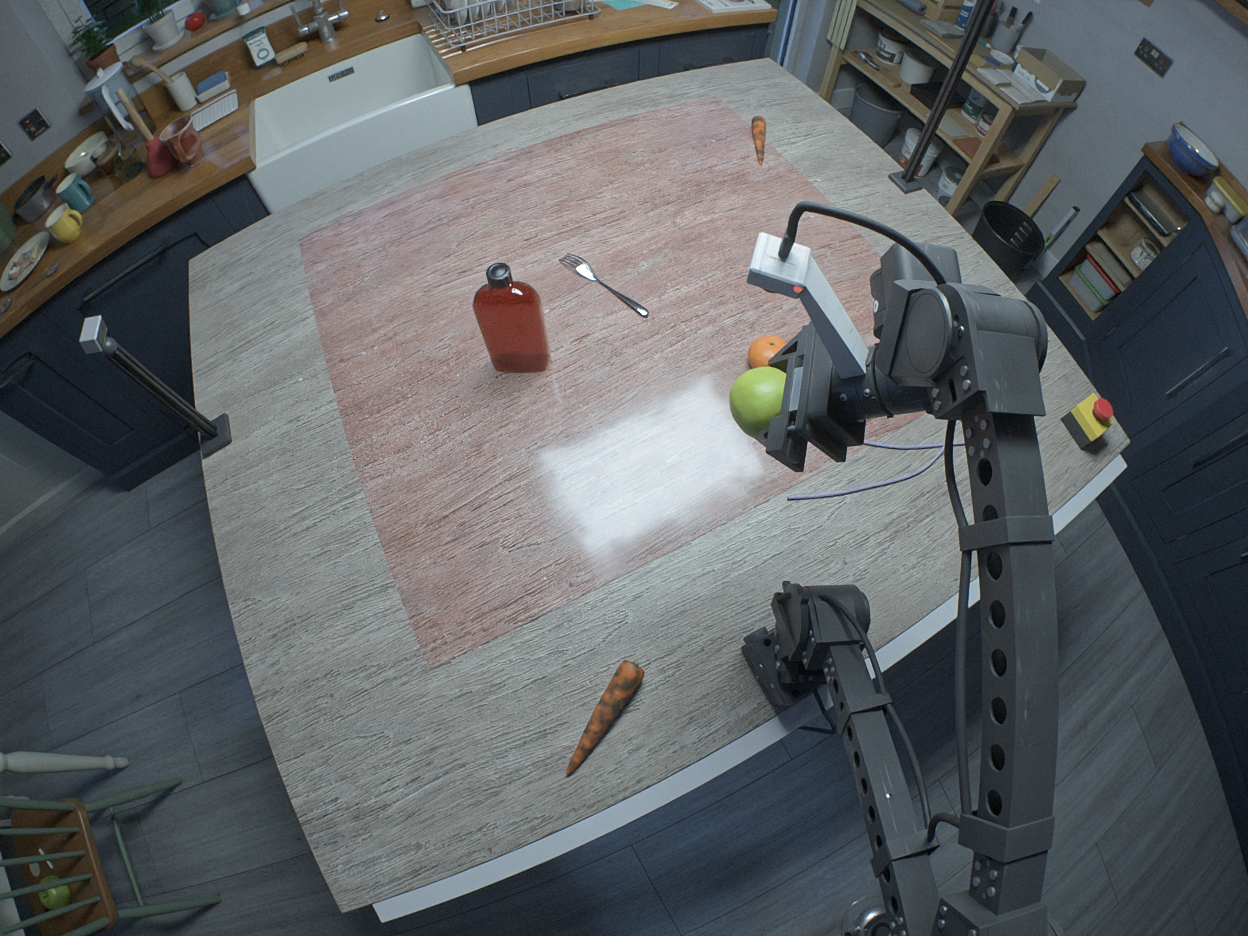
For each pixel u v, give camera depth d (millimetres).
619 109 1128
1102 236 1577
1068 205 1786
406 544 758
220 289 940
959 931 224
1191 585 1354
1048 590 255
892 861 346
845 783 1373
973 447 295
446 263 945
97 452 1437
